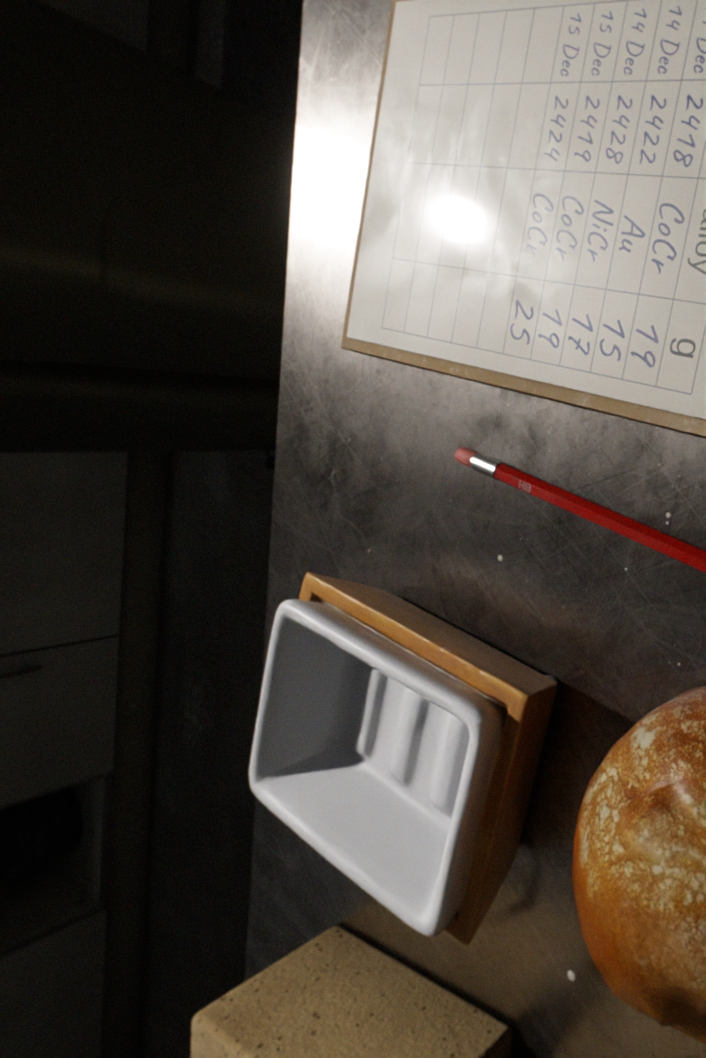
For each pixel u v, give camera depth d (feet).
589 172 0.837
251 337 3.391
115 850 6.713
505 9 0.893
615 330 0.823
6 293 2.550
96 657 6.220
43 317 2.721
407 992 0.967
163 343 3.158
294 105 5.696
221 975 6.395
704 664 0.789
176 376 3.710
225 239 3.237
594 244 0.835
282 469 1.143
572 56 0.846
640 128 0.803
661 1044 0.823
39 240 2.546
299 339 1.117
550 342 0.868
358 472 1.056
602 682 0.854
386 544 1.030
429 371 0.983
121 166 2.921
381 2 1.018
